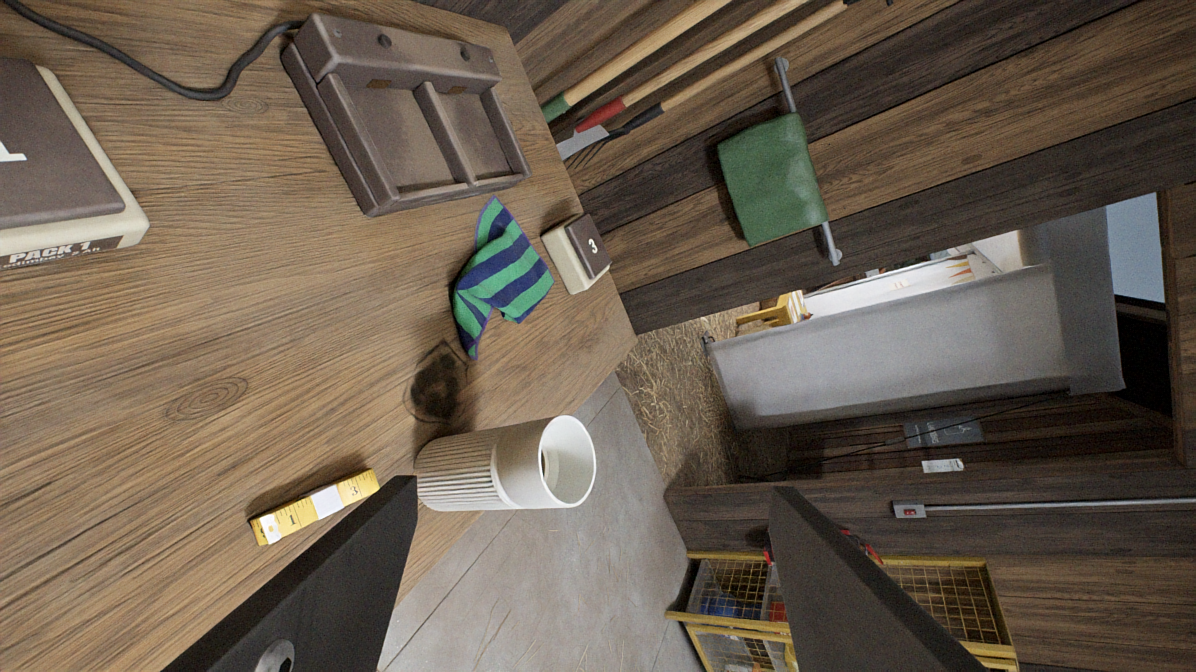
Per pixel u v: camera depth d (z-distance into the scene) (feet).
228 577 1.077
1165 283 4.600
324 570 0.202
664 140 5.964
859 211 5.419
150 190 1.106
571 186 2.767
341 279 1.463
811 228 5.685
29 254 0.859
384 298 1.576
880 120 4.911
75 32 1.028
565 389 2.304
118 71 1.098
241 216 1.261
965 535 6.473
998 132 4.537
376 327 1.529
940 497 6.394
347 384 1.409
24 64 0.843
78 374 0.944
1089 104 4.174
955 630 7.225
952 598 6.997
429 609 4.449
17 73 0.833
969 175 4.780
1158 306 11.239
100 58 1.074
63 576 0.870
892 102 4.798
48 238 0.858
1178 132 3.999
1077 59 4.086
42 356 0.907
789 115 4.983
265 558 1.145
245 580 1.103
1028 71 4.259
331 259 1.449
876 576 0.203
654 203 6.387
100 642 0.890
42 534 0.859
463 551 4.902
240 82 1.329
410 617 4.278
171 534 1.011
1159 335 11.481
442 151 1.794
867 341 10.427
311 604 0.193
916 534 6.799
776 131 5.083
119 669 0.903
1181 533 5.292
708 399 11.800
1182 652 5.854
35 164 0.831
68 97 0.922
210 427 1.110
